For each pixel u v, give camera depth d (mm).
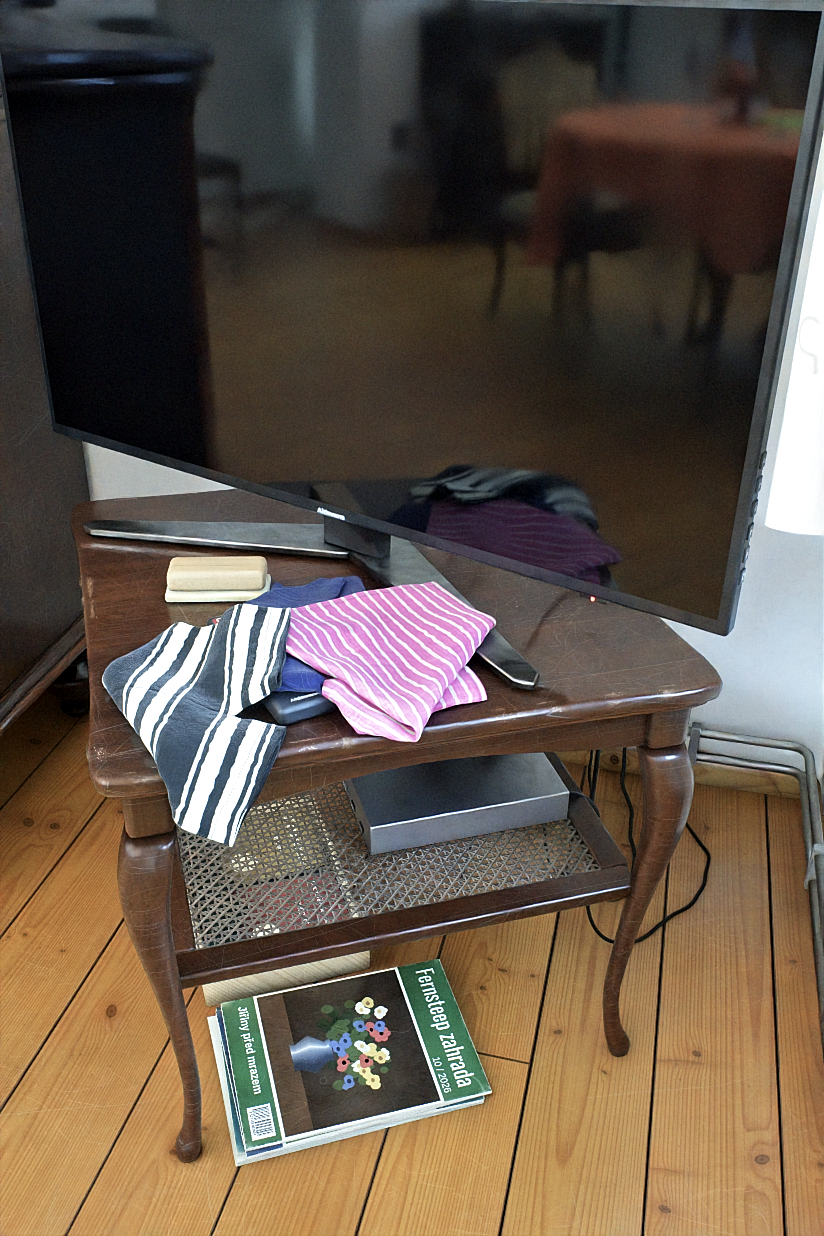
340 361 1144
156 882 1018
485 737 1078
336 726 1015
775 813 1778
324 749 992
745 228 871
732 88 835
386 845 1276
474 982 1471
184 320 1242
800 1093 1332
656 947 1529
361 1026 1384
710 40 830
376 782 1327
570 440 1033
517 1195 1216
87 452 1830
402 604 1176
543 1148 1265
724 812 1778
